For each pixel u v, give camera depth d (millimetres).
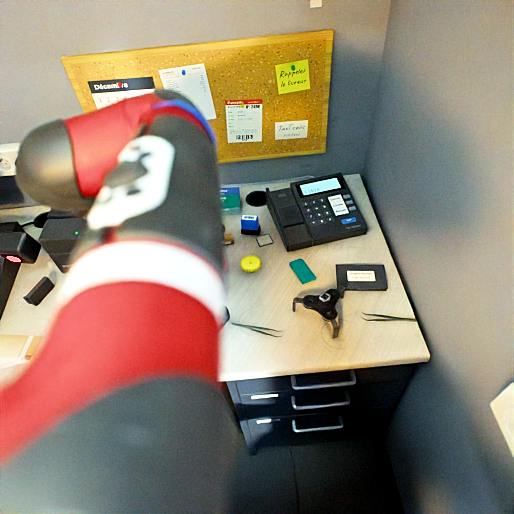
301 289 1000
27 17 891
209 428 168
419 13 786
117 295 197
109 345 174
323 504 1356
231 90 1038
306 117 1112
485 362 690
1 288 1018
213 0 891
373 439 1419
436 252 830
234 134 1136
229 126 1116
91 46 946
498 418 591
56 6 878
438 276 833
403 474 1228
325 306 905
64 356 171
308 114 1106
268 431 1252
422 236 890
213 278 243
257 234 1120
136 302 194
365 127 1165
